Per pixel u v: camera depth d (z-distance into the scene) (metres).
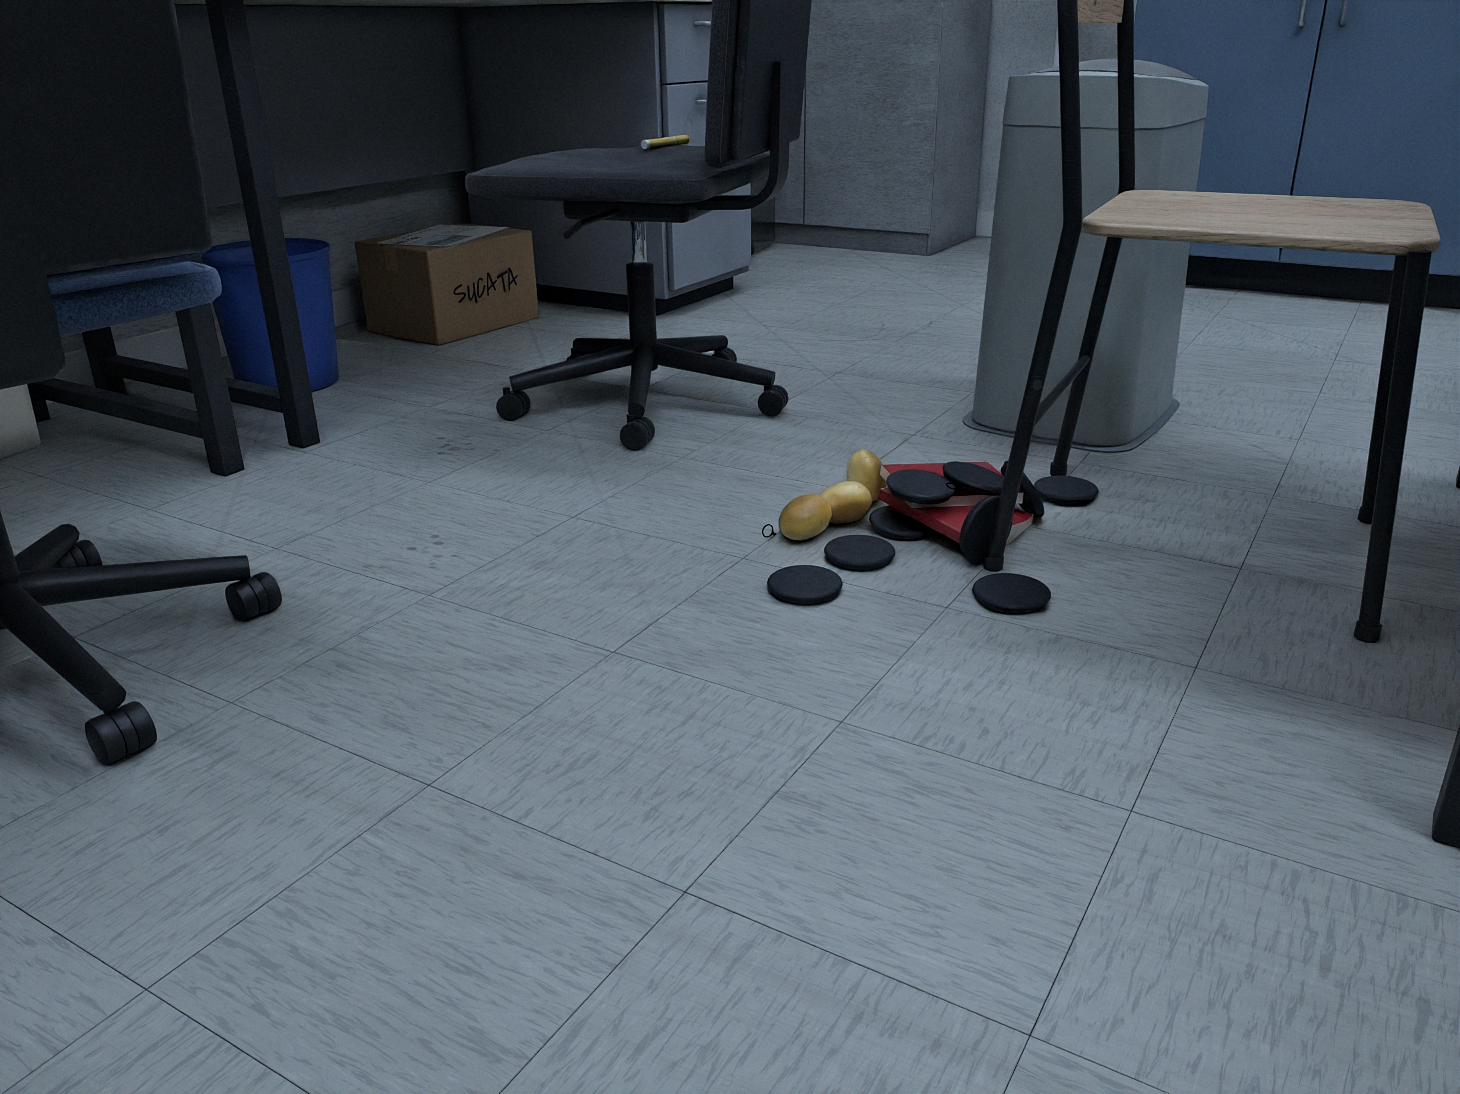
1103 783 1.094
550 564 1.563
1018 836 1.024
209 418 1.854
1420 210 1.387
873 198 3.646
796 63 2.016
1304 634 1.354
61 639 1.182
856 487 1.639
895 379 2.364
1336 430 2.030
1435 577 1.488
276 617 1.431
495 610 1.440
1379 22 2.686
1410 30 2.661
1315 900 0.944
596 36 2.696
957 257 3.611
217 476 1.896
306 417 2.008
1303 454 1.919
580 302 3.038
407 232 2.831
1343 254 2.898
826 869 0.987
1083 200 1.827
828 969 0.882
